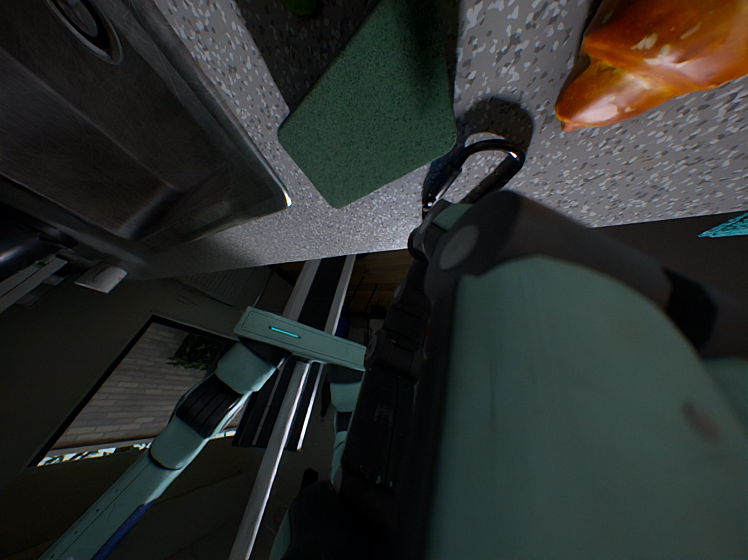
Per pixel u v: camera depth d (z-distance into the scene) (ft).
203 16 0.287
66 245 1.485
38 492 2.601
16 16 0.702
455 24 0.245
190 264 1.360
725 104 0.246
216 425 1.300
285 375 2.261
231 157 0.497
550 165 0.358
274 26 0.282
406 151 0.315
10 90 0.840
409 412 0.255
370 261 5.615
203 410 1.263
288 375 2.278
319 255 0.851
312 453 7.064
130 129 1.046
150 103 0.896
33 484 2.570
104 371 3.273
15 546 2.428
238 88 0.363
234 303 5.324
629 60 0.185
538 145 0.336
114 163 1.145
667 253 1.632
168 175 1.306
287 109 0.378
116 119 1.008
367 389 0.273
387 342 0.314
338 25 0.268
